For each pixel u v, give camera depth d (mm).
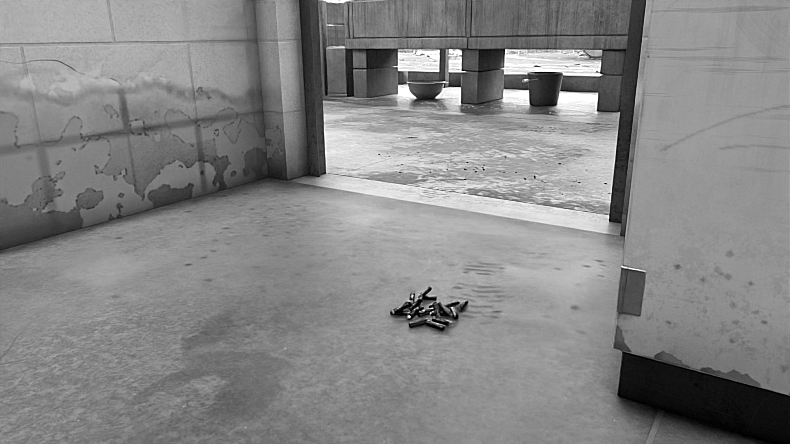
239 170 1692
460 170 1860
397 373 743
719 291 542
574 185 1659
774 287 516
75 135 1285
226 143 1637
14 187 1199
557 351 790
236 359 779
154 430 640
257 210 1454
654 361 654
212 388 715
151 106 1427
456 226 1314
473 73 3606
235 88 1633
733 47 487
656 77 525
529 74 3504
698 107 513
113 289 1003
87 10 1264
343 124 2873
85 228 1330
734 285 534
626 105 1249
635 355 665
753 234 514
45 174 1245
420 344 812
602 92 3213
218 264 1109
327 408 674
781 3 462
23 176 1210
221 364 768
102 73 1314
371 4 3849
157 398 697
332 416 660
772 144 489
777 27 467
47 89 1222
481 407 673
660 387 658
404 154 2127
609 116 3045
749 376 546
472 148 2223
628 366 673
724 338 550
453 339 824
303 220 1370
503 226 1309
